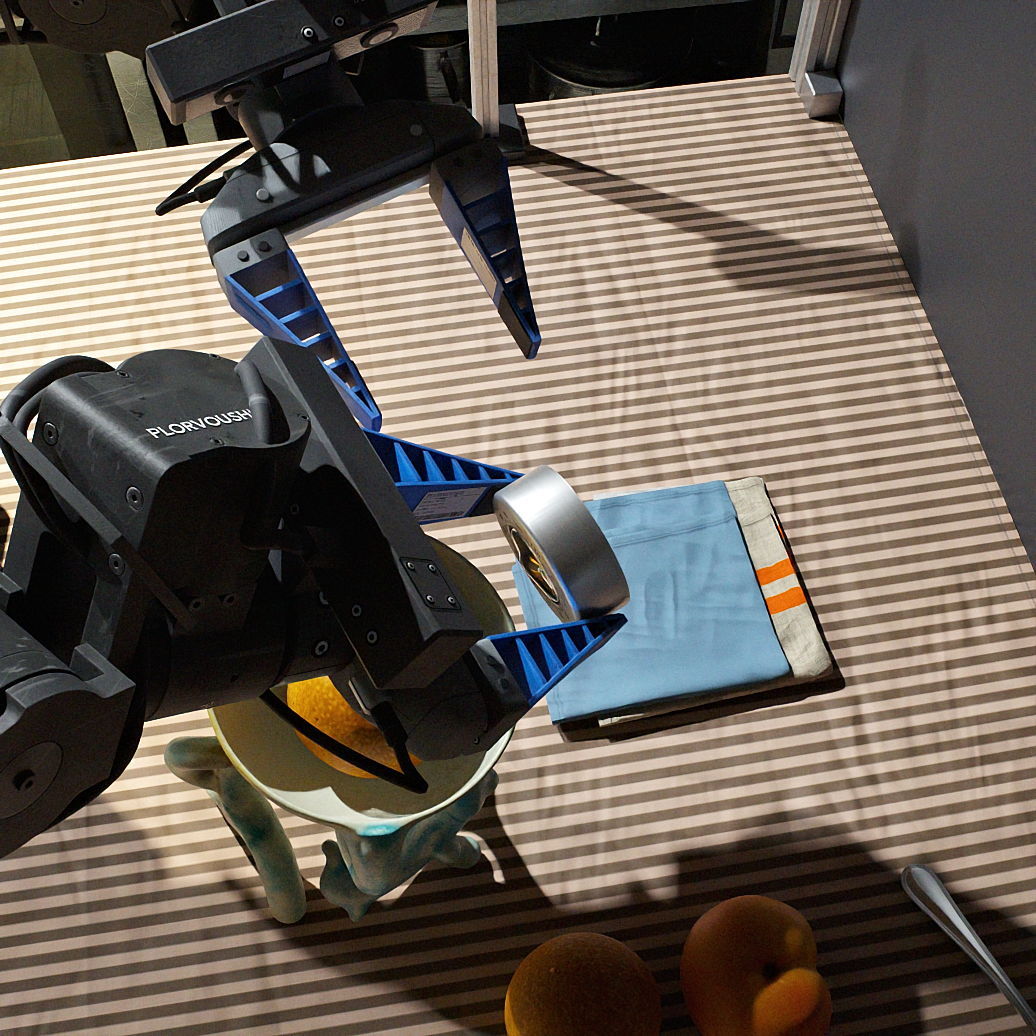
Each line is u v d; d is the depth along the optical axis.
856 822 0.799
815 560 0.895
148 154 1.104
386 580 0.393
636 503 0.912
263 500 0.364
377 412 0.552
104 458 0.345
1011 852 0.788
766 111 1.126
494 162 0.587
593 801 0.807
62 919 0.771
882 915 0.769
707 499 0.912
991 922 0.766
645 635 0.852
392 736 0.442
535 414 0.960
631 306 1.013
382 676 0.391
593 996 0.669
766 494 0.923
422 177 0.592
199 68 0.521
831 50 1.098
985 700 0.840
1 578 0.377
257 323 0.574
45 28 0.565
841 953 0.758
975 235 0.903
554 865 0.787
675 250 1.043
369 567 0.397
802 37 1.104
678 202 1.070
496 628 0.673
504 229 0.584
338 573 0.403
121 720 0.365
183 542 0.364
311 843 0.794
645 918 0.770
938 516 0.912
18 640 0.343
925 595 0.880
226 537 0.374
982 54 0.851
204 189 0.578
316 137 0.576
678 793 0.810
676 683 0.829
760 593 0.866
